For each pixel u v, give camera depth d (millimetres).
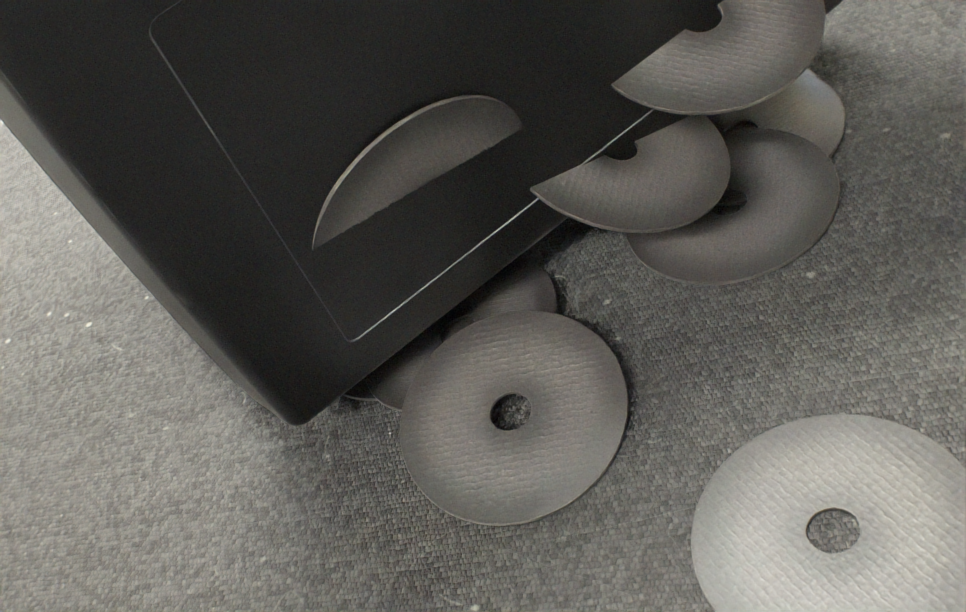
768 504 474
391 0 404
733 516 476
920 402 484
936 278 529
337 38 399
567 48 488
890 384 496
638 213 538
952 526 435
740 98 513
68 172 374
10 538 658
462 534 529
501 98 481
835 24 705
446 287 548
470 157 494
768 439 497
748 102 511
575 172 552
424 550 531
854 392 501
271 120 404
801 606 436
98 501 651
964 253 533
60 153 359
